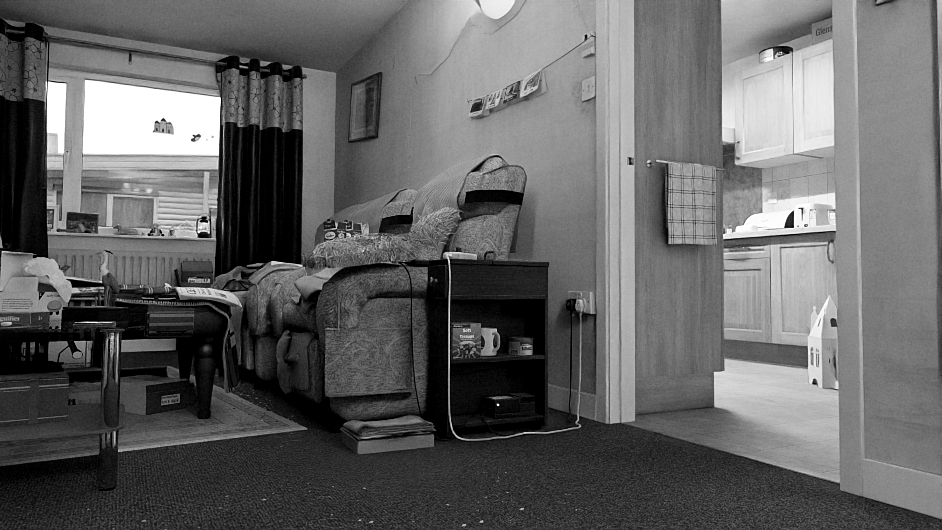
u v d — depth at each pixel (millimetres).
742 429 2403
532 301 2458
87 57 4992
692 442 2181
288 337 2700
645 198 2712
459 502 1557
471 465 1884
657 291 2724
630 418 2530
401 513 1478
